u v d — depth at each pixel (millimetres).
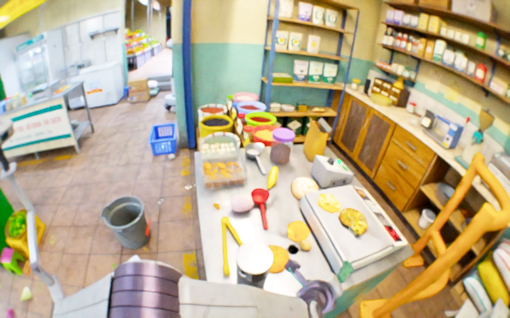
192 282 151
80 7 2653
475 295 835
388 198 1976
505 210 476
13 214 1030
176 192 1936
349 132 2468
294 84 2188
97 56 3518
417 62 1763
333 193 719
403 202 1723
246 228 671
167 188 1967
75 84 2123
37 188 1651
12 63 2040
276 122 2515
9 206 1046
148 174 2106
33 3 1021
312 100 2684
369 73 2588
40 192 1616
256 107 1988
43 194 1606
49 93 1684
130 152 2408
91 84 3299
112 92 3562
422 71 1751
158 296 123
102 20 3077
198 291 147
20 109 1562
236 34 1973
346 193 723
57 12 2427
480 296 783
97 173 2020
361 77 2633
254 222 694
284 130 956
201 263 1382
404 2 1450
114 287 122
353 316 1085
